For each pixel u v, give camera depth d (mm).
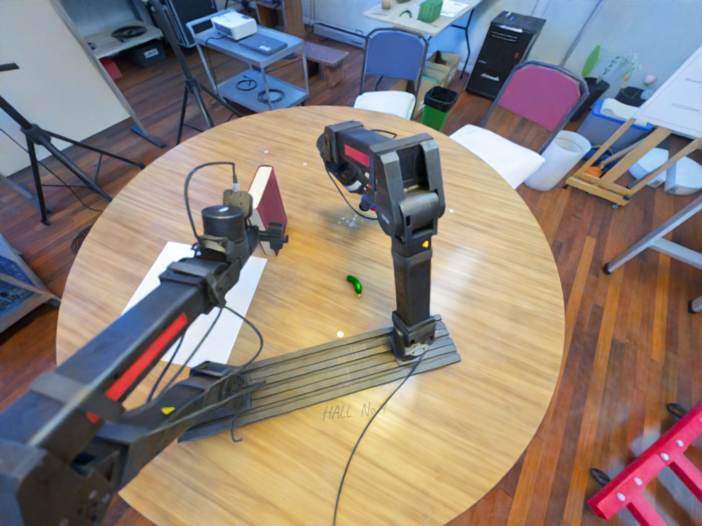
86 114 1887
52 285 1532
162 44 3298
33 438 184
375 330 633
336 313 696
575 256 1672
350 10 3253
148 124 2388
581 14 2199
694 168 2012
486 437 559
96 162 2107
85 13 2766
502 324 686
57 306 1423
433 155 340
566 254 1679
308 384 570
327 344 614
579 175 1901
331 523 487
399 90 2534
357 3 3154
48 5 1520
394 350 603
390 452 543
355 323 683
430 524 488
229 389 452
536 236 836
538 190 1983
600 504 952
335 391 562
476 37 2724
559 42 2384
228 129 1106
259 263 771
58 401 205
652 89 2255
